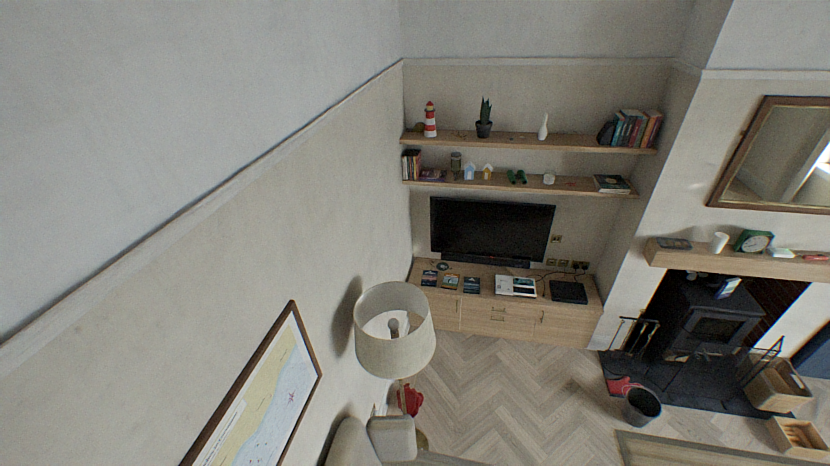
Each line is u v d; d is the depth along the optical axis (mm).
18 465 457
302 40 1060
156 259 638
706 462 2232
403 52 2196
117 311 575
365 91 1610
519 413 2551
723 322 2411
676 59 1869
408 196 2788
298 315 1149
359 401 1957
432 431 2468
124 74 553
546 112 2242
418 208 2900
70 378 512
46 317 459
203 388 780
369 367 1486
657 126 1965
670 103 1938
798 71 1555
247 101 843
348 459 1445
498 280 2832
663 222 2157
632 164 2330
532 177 2464
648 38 1900
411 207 2908
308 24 1086
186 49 662
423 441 2397
